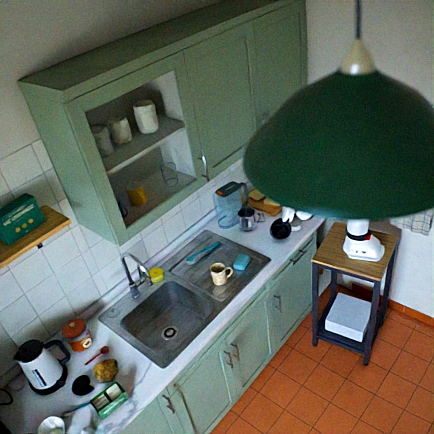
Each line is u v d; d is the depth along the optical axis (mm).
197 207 2546
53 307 1979
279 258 2300
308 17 2236
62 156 1622
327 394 2593
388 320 2957
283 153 503
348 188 456
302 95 526
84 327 1949
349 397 2555
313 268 2419
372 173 451
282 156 503
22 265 1784
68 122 1426
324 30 2219
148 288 2255
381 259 2311
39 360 1743
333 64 2298
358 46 474
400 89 485
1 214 1523
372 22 2020
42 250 1835
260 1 2010
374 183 450
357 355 2777
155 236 2348
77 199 1771
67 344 2035
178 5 1957
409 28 1911
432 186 451
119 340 2012
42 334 1980
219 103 1947
